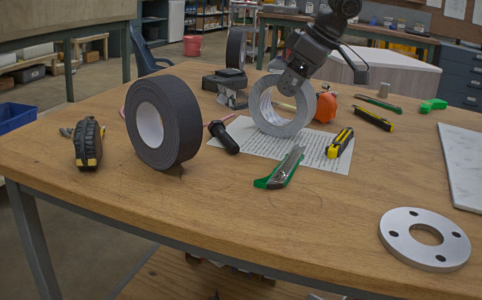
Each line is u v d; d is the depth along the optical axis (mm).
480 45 2860
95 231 1622
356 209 483
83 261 1429
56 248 1477
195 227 427
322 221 454
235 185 523
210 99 895
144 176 528
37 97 3440
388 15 3201
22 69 4112
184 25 7783
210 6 8659
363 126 798
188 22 7956
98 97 865
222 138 633
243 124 749
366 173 585
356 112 867
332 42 580
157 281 1082
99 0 1913
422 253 383
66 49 2522
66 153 576
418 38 2676
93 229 1634
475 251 399
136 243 1578
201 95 922
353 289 433
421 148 705
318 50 575
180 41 7251
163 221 434
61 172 517
